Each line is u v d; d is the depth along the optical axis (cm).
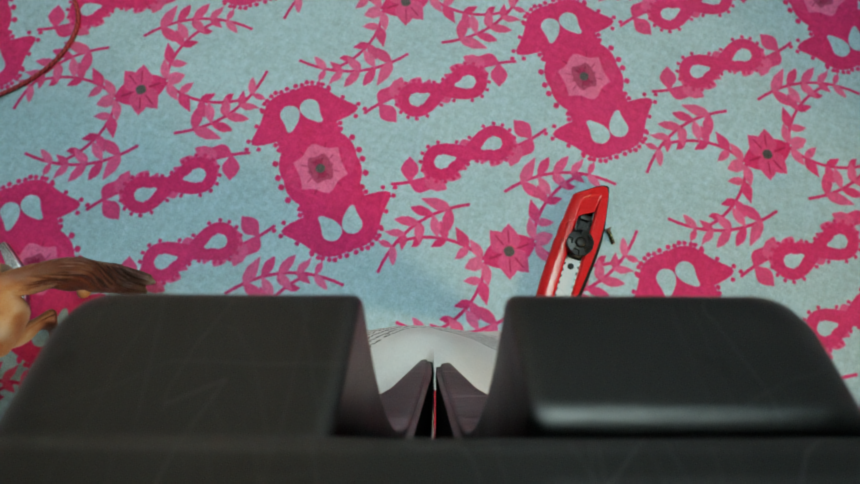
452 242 49.0
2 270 37.2
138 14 52.3
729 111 51.9
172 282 47.8
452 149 50.5
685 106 51.8
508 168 50.3
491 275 48.5
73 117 50.3
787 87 52.5
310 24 52.5
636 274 48.8
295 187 49.5
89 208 48.8
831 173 51.0
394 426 8.3
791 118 51.9
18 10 52.1
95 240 48.3
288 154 50.1
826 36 53.6
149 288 47.6
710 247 49.4
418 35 52.5
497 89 51.7
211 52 51.7
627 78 52.2
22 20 51.9
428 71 51.9
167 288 47.7
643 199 50.1
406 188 49.8
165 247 48.3
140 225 48.6
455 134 50.8
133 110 50.5
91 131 50.1
